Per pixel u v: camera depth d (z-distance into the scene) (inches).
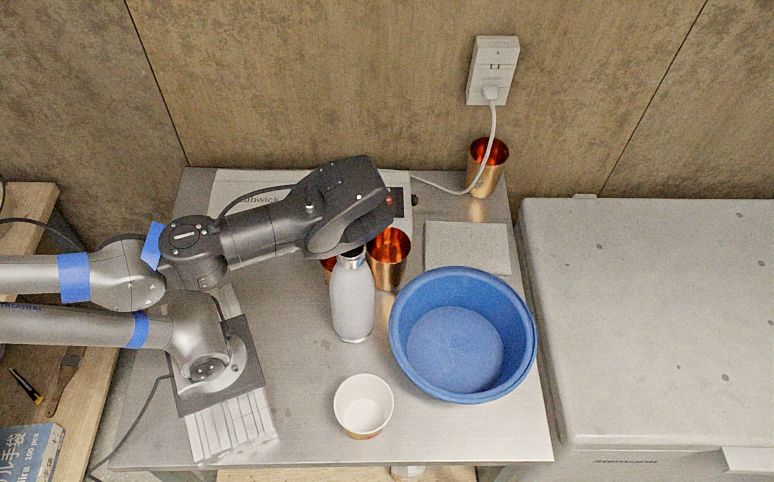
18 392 61.69
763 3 35.94
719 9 36.10
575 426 35.93
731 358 38.98
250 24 36.18
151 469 34.17
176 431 34.86
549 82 40.45
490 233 43.16
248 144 45.01
